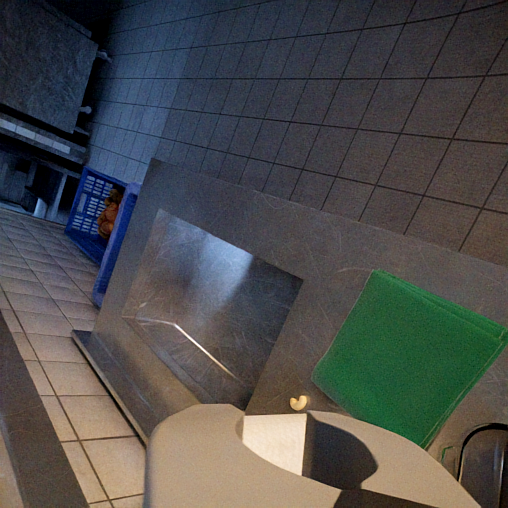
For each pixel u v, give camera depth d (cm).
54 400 86.3
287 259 68.0
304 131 190.3
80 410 86.5
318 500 8.2
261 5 226.7
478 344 44.9
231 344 99.5
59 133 456.6
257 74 220.9
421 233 143.5
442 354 47.6
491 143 131.4
